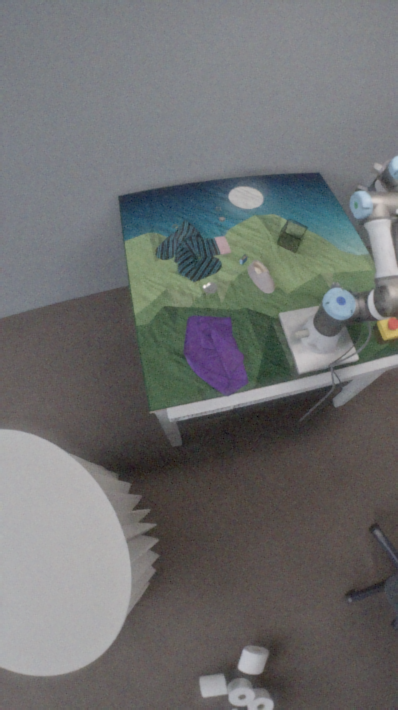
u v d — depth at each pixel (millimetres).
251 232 1263
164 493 1595
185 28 782
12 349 1880
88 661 696
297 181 1396
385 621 1298
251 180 1388
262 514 1557
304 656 1250
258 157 1388
